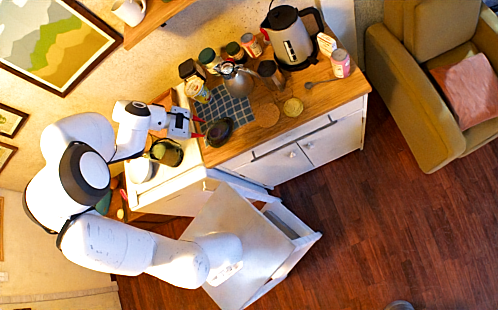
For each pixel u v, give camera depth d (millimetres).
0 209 1340
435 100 920
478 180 1193
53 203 335
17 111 920
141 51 972
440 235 1222
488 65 894
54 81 897
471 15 857
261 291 1089
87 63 900
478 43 1010
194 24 946
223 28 1013
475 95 913
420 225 1293
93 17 728
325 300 1396
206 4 878
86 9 699
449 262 1151
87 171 347
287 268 1349
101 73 987
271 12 784
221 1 886
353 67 848
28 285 1304
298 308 1444
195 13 900
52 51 771
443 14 833
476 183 1195
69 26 720
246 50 975
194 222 977
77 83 955
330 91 860
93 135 461
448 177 1288
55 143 383
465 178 1236
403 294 1215
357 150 1581
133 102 729
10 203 1449
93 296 1793
